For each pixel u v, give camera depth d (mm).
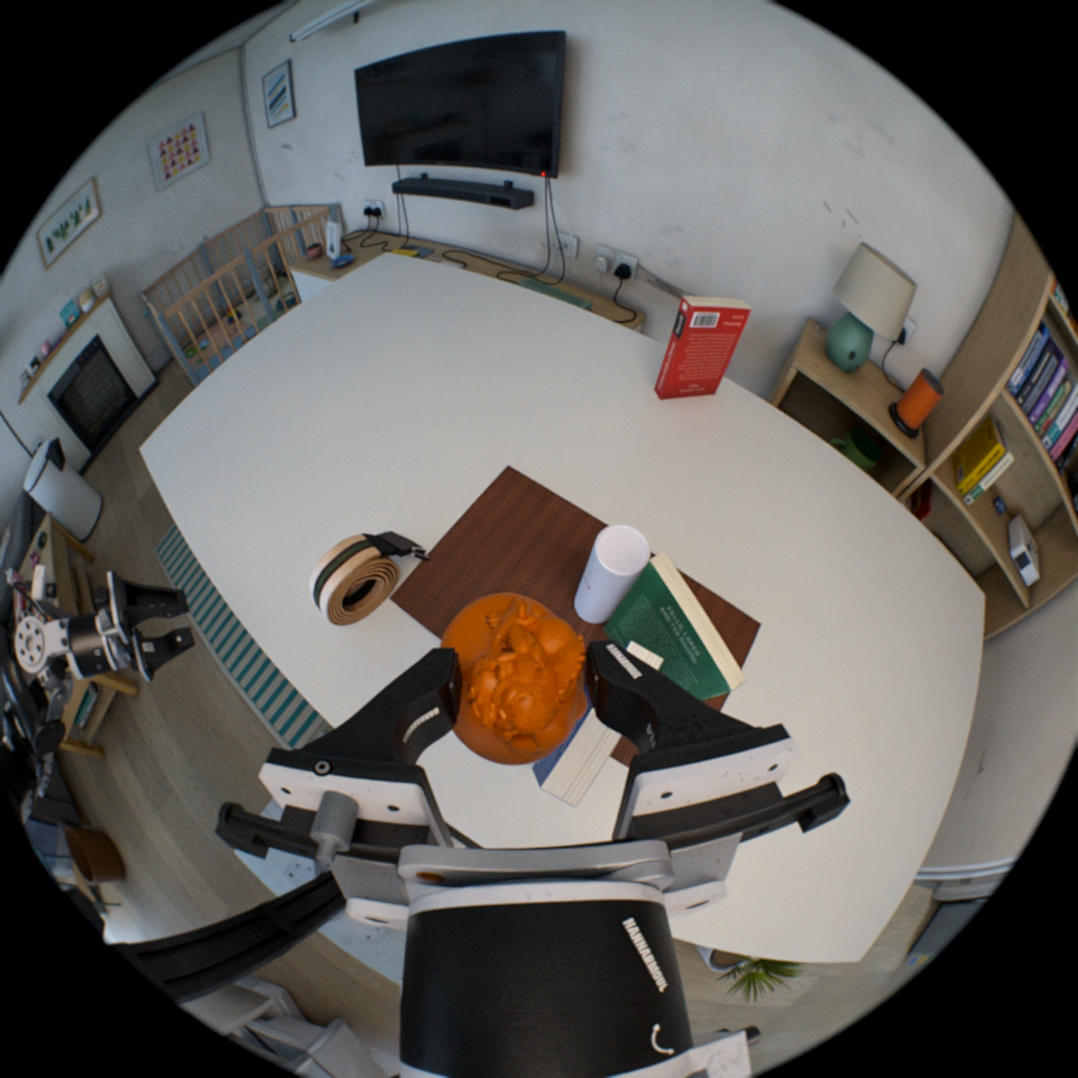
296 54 567
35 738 102
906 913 509
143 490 1470
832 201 537
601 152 818
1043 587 386
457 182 1126
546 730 136
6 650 606
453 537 537
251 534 536
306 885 372
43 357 879
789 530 557
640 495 577
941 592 504
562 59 499
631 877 58
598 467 597
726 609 497
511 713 127
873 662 456
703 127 585
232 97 779
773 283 854
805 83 268
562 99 638
